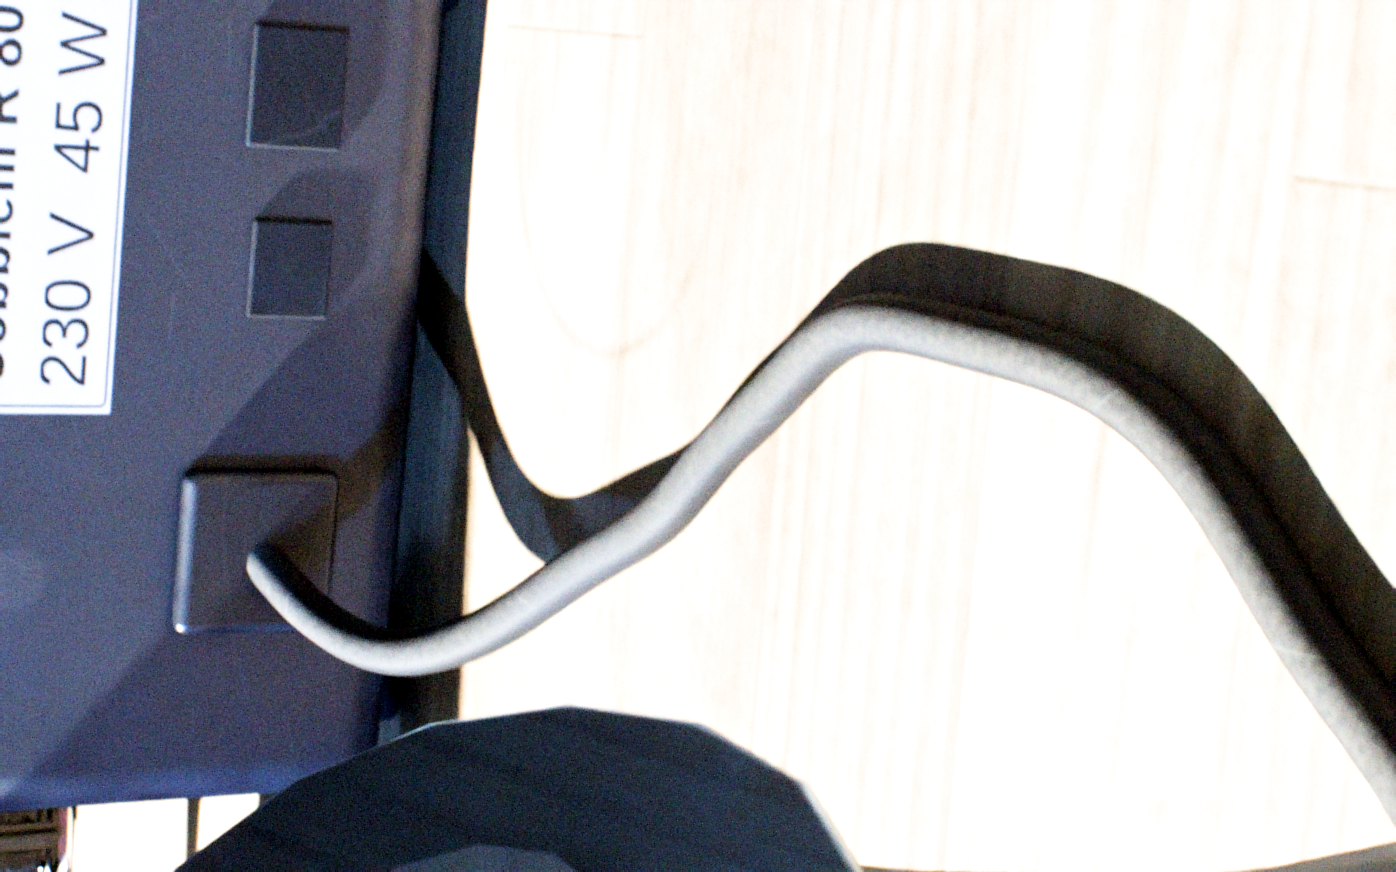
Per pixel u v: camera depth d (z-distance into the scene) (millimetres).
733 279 324
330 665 395
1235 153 244
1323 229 234
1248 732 243
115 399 370
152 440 374
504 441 381
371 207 382
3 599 368
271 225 374
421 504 407
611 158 352
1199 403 248
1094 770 262
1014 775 274
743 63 322
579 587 344
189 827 503
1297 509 237
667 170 338
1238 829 244
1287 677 238
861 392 299
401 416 394
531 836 56
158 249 368
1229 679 245
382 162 381
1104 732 261
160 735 384
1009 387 275
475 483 390
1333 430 233
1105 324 261
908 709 291
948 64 284
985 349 267
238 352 377
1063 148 267
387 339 388
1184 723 250
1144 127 255
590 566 339
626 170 348
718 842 54
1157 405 246
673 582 337
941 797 286
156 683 382
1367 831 229
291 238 376
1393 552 227
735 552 324
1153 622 254
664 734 57
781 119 314
